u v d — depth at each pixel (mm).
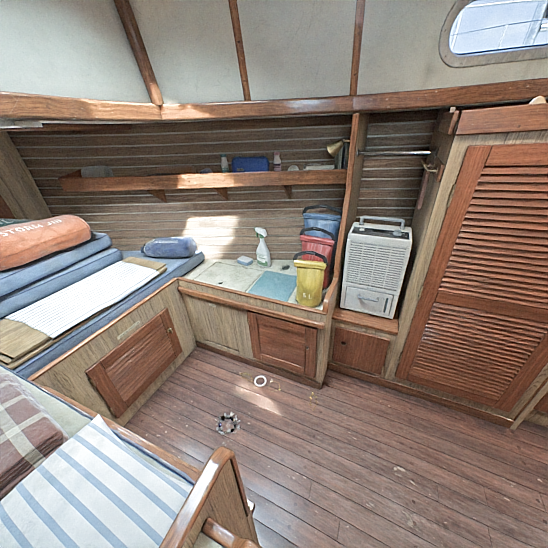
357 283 1329
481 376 1205
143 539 405
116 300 1245
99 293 1275
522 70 951
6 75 693
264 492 1108
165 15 925
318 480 1136
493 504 1063
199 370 1669
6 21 678
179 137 1516
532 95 972
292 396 1485
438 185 941
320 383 1485
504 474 1146
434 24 901
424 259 1058
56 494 444
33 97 728
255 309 1362
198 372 1655
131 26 922
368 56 969
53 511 422
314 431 1312
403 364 1356
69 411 680
